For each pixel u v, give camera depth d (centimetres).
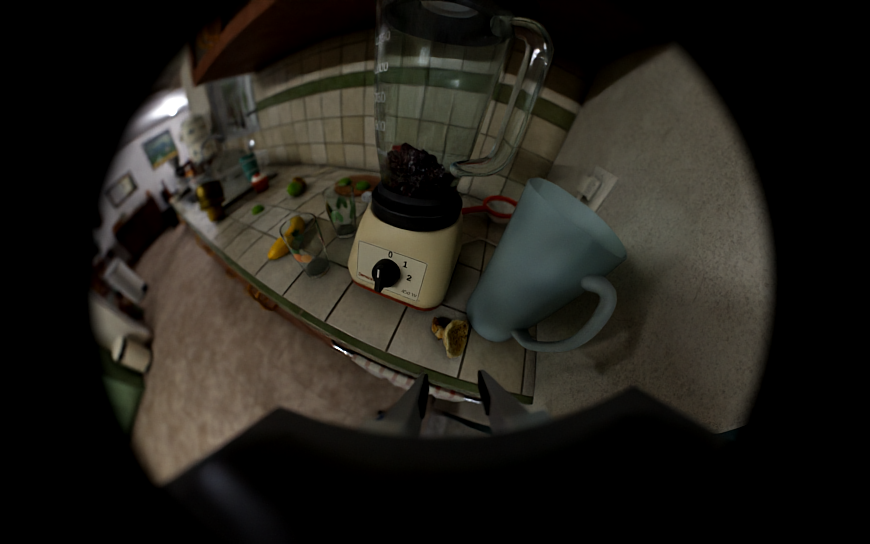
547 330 25.9
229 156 34.2
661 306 7.7
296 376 82.3
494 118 35.1
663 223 8.0
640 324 9.7
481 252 38.9
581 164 24.5
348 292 27.3
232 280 105.2
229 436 41.6
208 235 27.7
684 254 5.7
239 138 49.6
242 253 27.2
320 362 91.8
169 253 89.0
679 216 6.0
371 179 51.9
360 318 25.1
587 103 19.7
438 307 28.6
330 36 16.8
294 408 70.7
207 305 83.6
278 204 39.7
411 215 18.1
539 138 34.7
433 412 87.3
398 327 25.4
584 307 18.9
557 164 36.0
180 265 89.5
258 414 59.7
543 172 41.8
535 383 23.0
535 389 22.2
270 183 48.5
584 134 22.8
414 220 18.5
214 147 47.9
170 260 85.1
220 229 30.0
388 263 20.6
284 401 70.9
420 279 21.7
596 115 17.5
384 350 23.0
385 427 5.1
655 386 5.9
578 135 25.2
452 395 30.4
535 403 20.5
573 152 27.7
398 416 6.3
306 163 61.6
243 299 99.4
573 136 27.6
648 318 8.9
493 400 7.3
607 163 16.7
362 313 25.6
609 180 16.0
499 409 6.2
